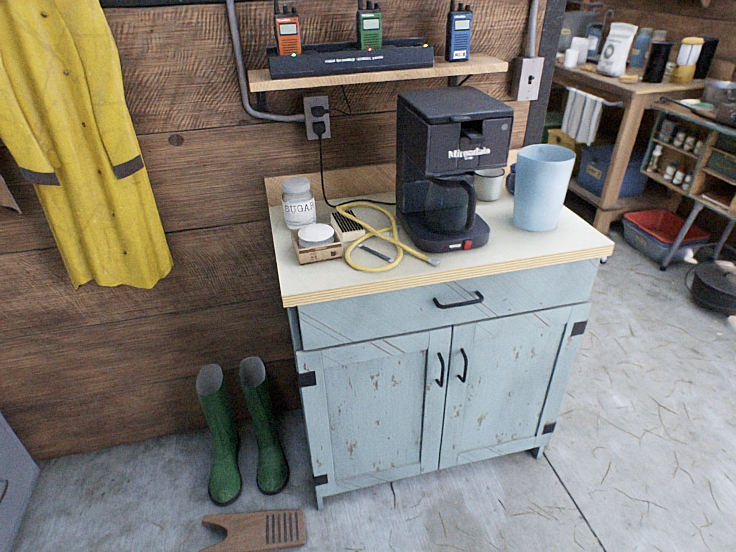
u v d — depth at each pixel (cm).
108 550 145.9
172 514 154.9
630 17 313.4
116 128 108.5
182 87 116.8
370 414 132.1
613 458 167.3
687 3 272.1
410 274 106.7
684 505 152.5
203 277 147.0
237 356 167.0
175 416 175.9
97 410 166.0
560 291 121.6
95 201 118.3
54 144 109.1
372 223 127.4
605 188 279.0
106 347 152.7
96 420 168.3
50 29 97.8
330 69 109.2
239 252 145.1
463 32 114.8
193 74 115.8
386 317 113.0
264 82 106.4
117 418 170.0
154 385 165.7
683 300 240.3
